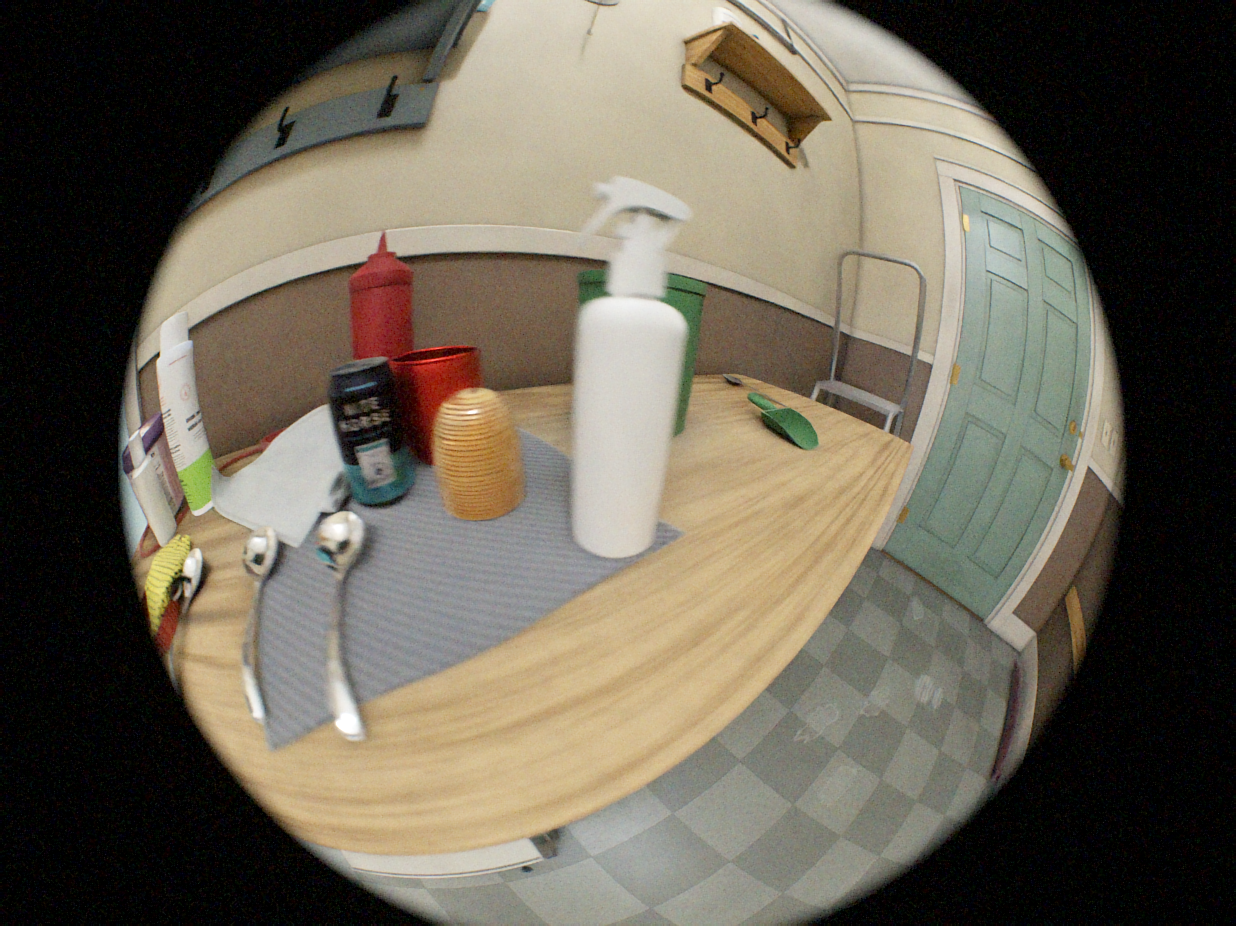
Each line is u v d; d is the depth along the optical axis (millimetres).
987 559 718
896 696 567
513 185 332
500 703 95
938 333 843
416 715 79
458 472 178
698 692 108
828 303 996
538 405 419
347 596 118
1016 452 576
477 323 411
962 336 736
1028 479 515
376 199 230
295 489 170
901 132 437
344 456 163
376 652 97
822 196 723
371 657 93
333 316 273
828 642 847
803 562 183
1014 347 493
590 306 130
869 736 474
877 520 227
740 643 130
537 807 57
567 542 189
